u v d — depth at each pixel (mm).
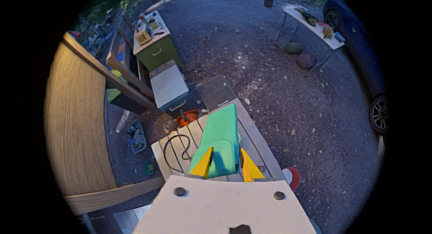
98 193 240
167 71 1176
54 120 163
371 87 916
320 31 851
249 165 108
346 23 1029
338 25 1309
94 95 453
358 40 913
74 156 222
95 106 443
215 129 222
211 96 1458
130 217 476
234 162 134
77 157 235
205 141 213
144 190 504
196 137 629
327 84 1353
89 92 414
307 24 896
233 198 50
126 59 977
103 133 446
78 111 311
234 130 191
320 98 1304
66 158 180
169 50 1215
